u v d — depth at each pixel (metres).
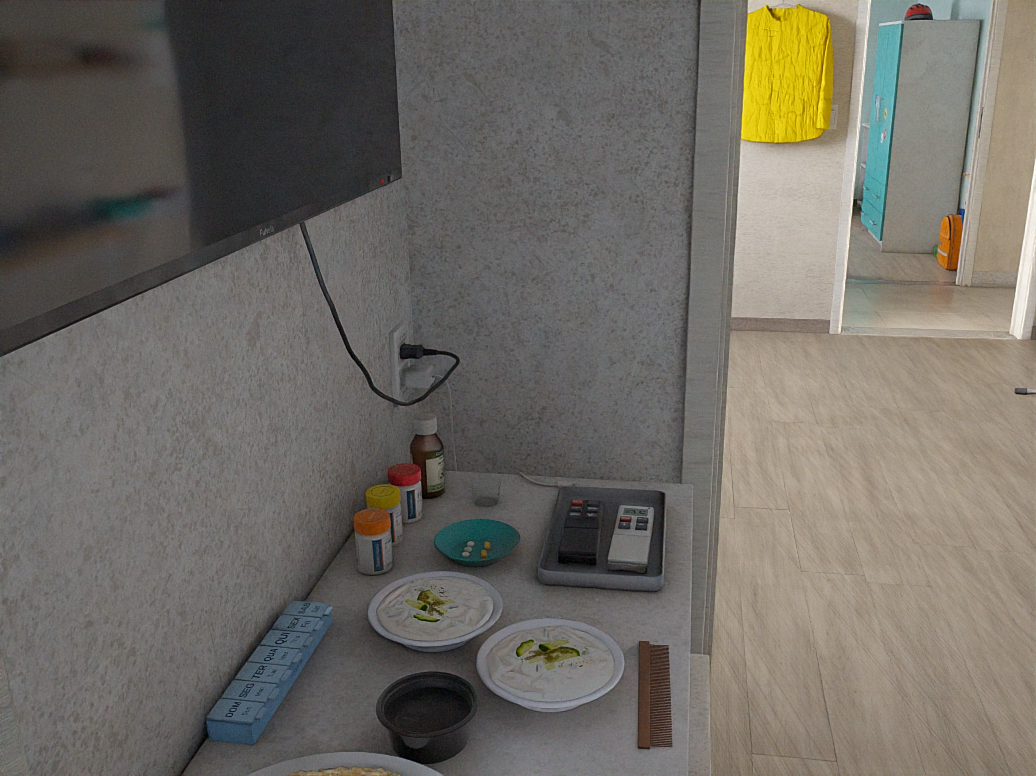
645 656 1.014
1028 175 5.831
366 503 1.243
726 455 3.639
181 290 0.850
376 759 0.863
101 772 0.757
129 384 0.776
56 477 0.689
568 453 1.601
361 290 1.320
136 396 0.787
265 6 0.844
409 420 1.577
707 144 1.391
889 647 2.461
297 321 1.108
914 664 2.390
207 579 0.919
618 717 0.927
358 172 1.099
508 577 1.178
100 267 0.624
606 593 1.139
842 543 2.981
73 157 0.591
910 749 2.101
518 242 1.497
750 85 4.692
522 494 1.397
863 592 2.712
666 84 1.384
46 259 0.570
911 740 2.128
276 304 1.049
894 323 5.317
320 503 1.201
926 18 7.281
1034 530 3.035
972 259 6.037
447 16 1.403
